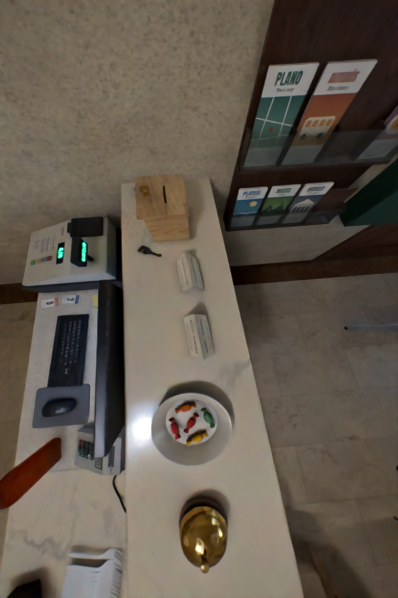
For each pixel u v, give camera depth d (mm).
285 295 1540
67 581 490
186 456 319
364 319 1469
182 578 285
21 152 475
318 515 1095
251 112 420
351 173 627
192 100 396
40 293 774
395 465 1168
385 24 308
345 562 1030
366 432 1226
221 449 316
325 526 1079
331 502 1113
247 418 353
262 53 331
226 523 297
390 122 455
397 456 1182
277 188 613
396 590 994
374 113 444
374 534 1066
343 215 815
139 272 456
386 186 632
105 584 494
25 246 944
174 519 308
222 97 396
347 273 1600
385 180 632
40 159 497
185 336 404
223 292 437
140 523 306
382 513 1095
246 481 323
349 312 1489
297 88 377
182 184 397
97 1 270
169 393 368
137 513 310
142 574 287
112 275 649
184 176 593
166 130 452
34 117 403
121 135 454
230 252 1250
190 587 282
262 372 1350
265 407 1278
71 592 483
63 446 601
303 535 1067
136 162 530
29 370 677
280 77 359
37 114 398
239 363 385
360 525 1079
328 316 1480
